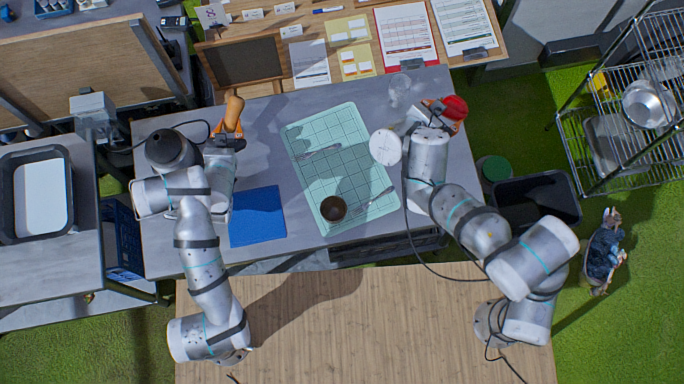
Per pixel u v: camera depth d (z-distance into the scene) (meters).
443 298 1.940
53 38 1.759
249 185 2.096
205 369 1.891
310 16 2.470
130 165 2.856
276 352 1.902
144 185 1.448
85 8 2.360
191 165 2.027
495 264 1.205
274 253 2.024
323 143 2.133
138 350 2.816
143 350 2.816
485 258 1.232
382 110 2.167
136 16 1.750
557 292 1.329
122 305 2.660
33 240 1.926
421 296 1.943
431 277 1.960
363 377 1.874
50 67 1.899
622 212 2.958
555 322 2.812
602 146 2.781
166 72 2.028
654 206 2.963
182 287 1.968
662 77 3.000
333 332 1.916
